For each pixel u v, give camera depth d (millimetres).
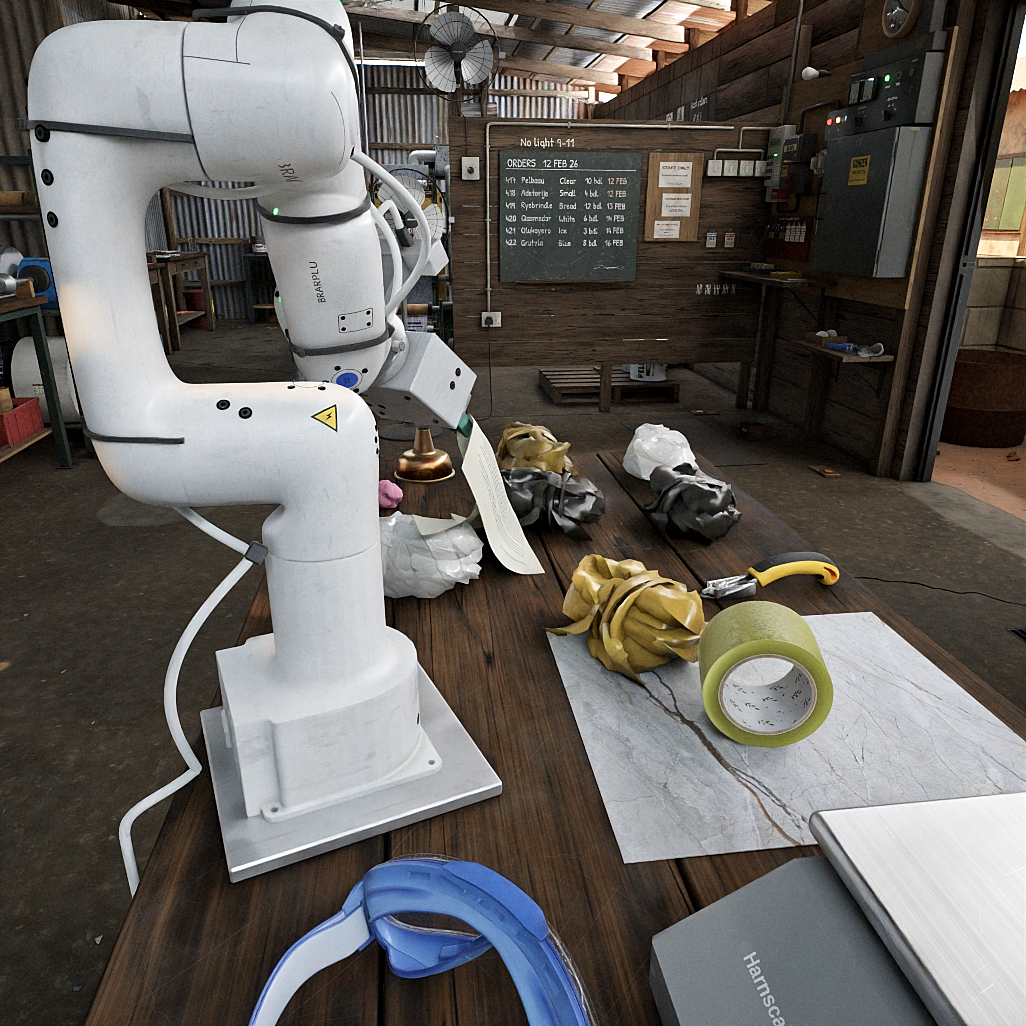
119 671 2186
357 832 520
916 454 3793
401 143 9440
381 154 9520
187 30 408
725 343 5103
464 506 1143
